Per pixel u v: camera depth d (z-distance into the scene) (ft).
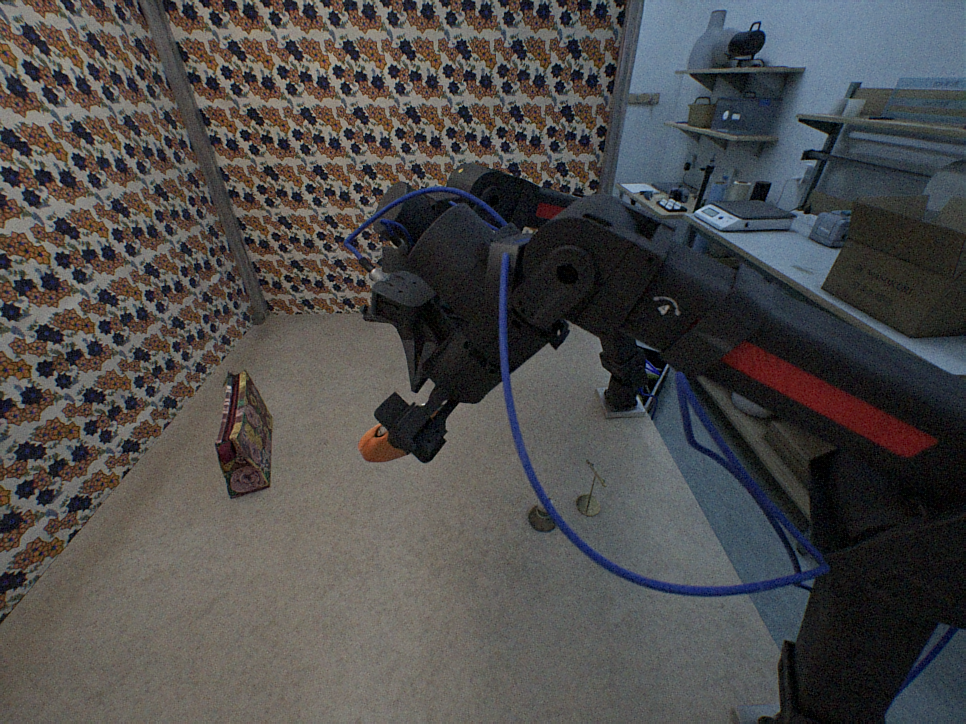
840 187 6.282
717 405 7.017
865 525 0.752
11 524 1.825
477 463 2.493
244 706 1.533
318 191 3.425
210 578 1.927
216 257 3.373
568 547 2.044
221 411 2.896
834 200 6.241
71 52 2.166
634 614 1.788
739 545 4.924
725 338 0.687
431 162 3.332
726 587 0.687
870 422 0.661
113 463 2.352
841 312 4.084
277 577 1.930
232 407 2.359
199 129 3.054
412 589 1.881
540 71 3.008
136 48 2.601
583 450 2.575
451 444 2.623
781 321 0.658
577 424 2.767
